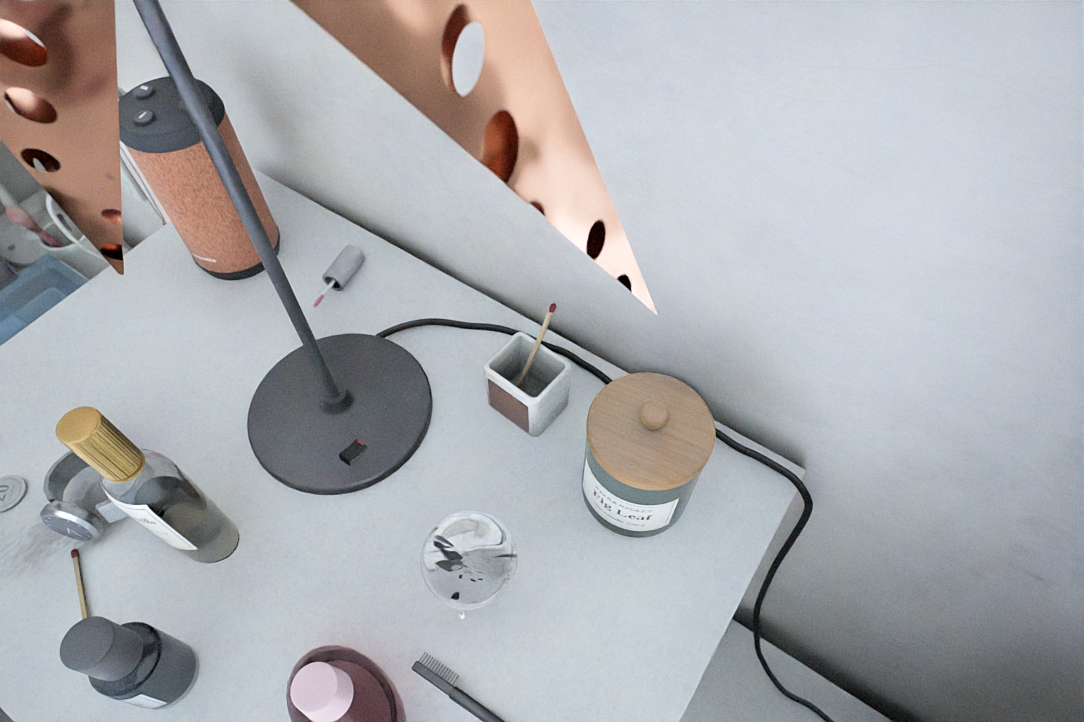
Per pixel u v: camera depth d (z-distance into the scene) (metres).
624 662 0.447
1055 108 0.277
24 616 0.460
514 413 0.521
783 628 0.796
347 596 0.468
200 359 0.573
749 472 0.520
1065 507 0.422
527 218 0.526
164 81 0.523
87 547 0.486
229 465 0.521
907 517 0.518
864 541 0.574
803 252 0.399
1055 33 0.259
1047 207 0.305
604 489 0.446
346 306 0.605
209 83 0.661
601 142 0.428
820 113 0.334
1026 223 0.315
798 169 0.363
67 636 0.363
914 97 0.304
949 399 0.414
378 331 0.590
